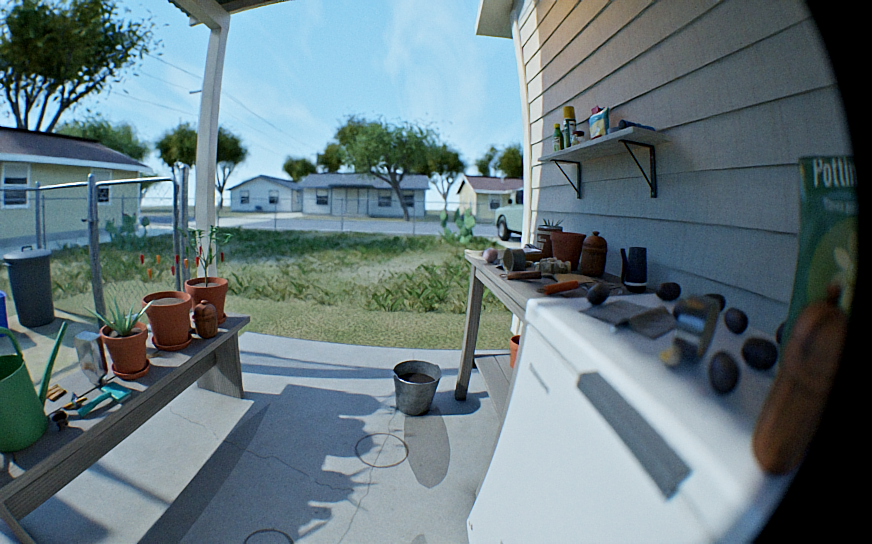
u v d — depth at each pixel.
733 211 0.363
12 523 0.188
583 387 0.313
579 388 0.322
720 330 0.272
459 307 3.011
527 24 1.657
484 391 1.573
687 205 0.559
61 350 1.585
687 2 0.349
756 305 0.254
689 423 0.137
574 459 0.315
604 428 0.273
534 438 0.470
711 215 0.452
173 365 1.009
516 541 0.363
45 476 0.429
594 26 0.924
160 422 1.189
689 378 0.203
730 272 0.366
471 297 1.471
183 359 1.067
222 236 9.391
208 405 1.409
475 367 1.500
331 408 1.487
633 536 0.117
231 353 1.491
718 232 0.426
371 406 1.508
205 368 1.406
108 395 0.705
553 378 0.461
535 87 1.717
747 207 0.308
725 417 0.107
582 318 0.483
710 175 0.452
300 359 2.035
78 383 0.742
